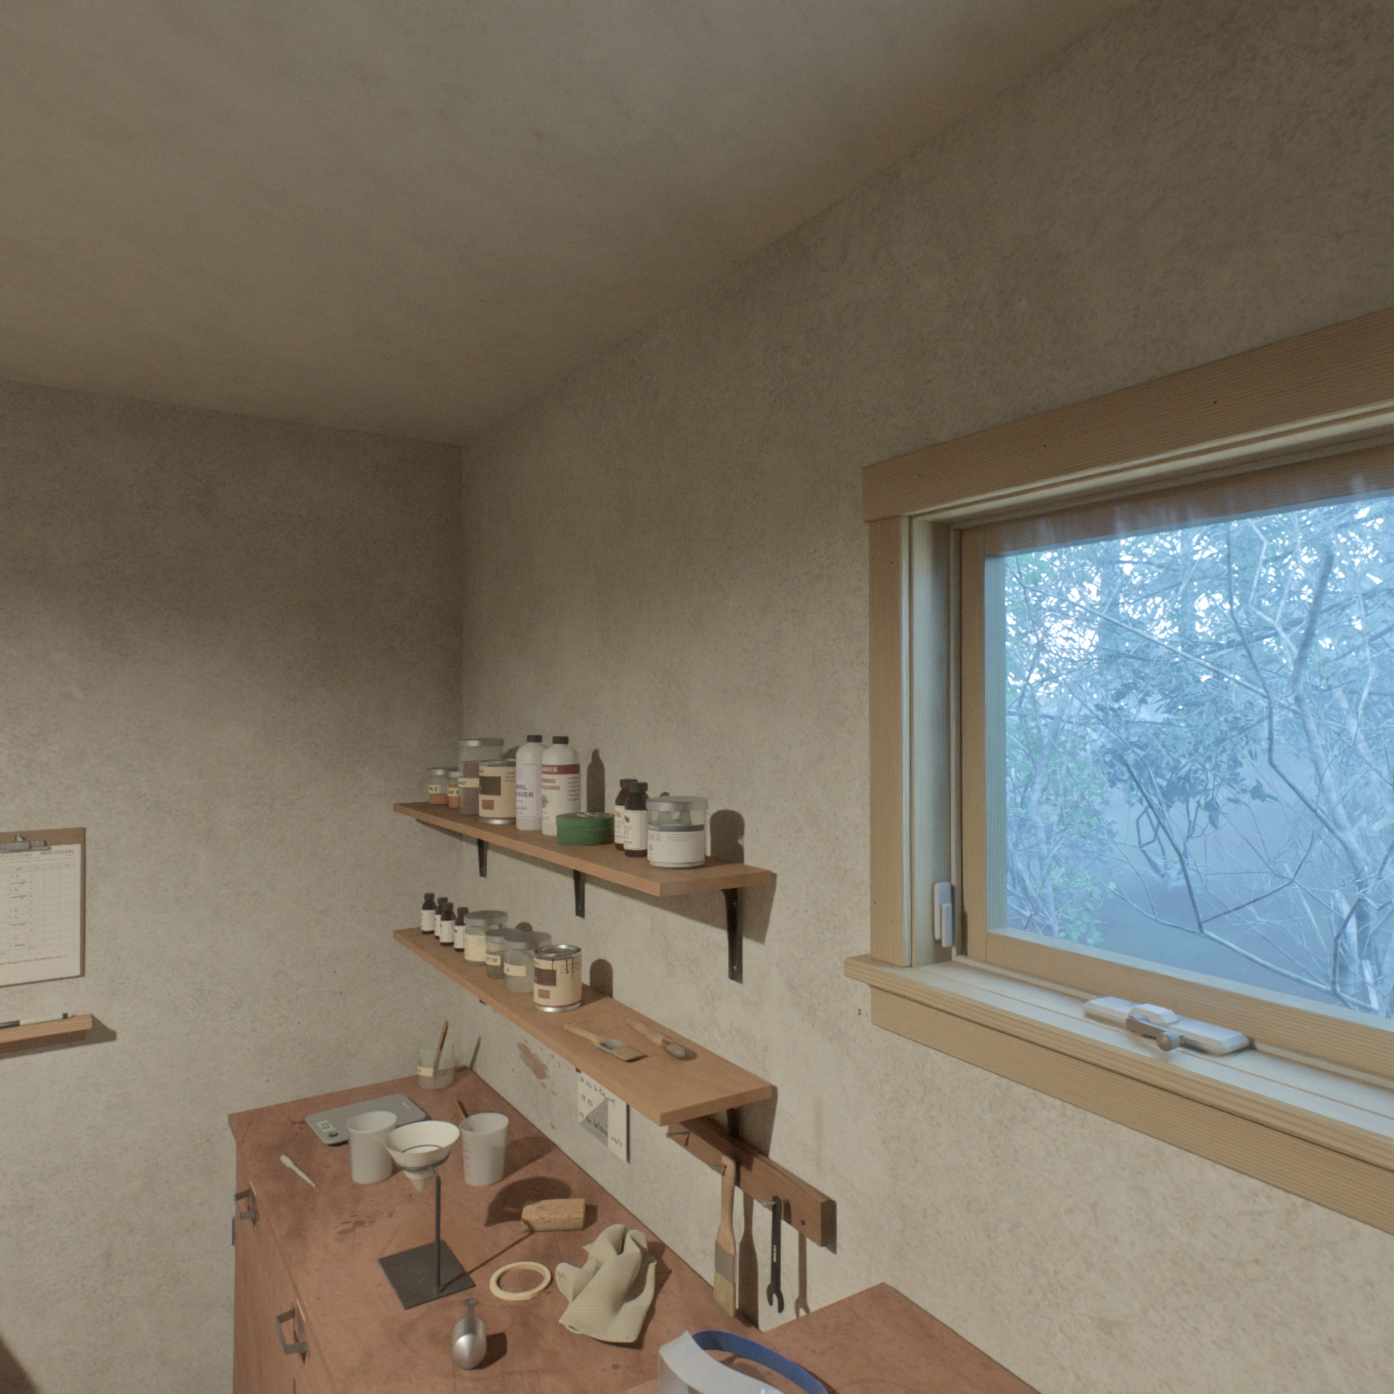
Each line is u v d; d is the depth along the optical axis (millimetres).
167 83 1105
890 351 1266
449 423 2418
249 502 2353
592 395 1978
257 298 1678
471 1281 1609
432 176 1291
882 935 1255
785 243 1450
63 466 2159
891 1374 1092
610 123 1174
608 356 1920
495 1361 1423
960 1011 1108
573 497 2053
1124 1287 991
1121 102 994
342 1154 2069
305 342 1880
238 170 1280
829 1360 1115
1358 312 814
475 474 2540
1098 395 1013
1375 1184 790
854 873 1323
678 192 1330
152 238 1467
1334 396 810
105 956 2195
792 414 1436
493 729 2436
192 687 2287
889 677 1244
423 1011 2565
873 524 1268
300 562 2412
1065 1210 1048
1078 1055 981
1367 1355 811
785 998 1450
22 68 1083
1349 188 820
